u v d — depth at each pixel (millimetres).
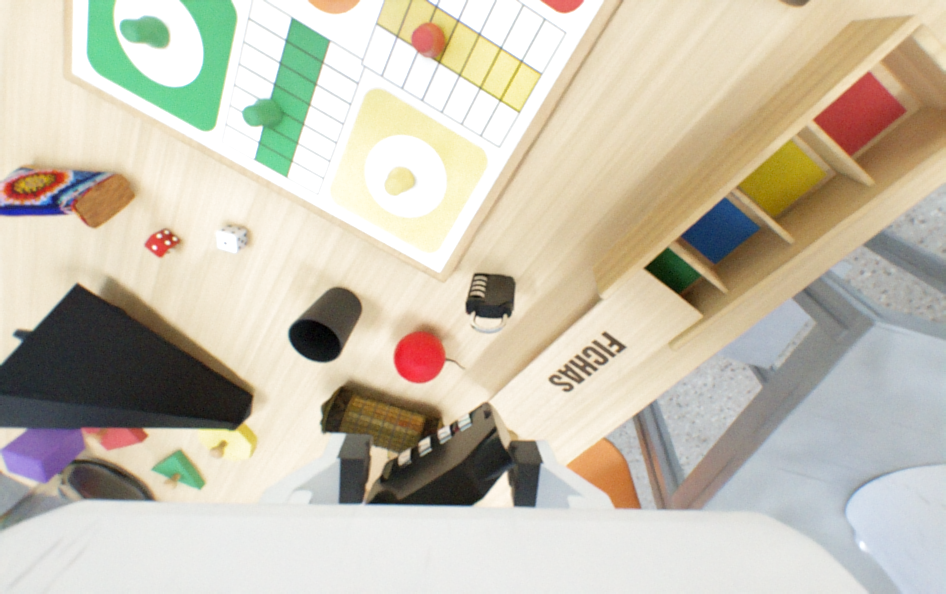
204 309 455
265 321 452
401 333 436
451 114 311
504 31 281
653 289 321
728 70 285
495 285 367
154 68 323
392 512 106
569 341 355
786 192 313
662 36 281
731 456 518
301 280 419
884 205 314
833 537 535
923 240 1001
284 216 386
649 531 106
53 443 567
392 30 289
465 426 158
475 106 306
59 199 353
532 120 306
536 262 375
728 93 292
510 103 302
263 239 401
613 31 283
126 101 339
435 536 99
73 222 421
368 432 443
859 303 417
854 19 263
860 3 259
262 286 429
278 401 514
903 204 312
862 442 454
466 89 301
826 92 242
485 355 435
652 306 329
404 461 158
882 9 259
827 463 476
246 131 338
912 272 726
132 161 379
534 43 282
